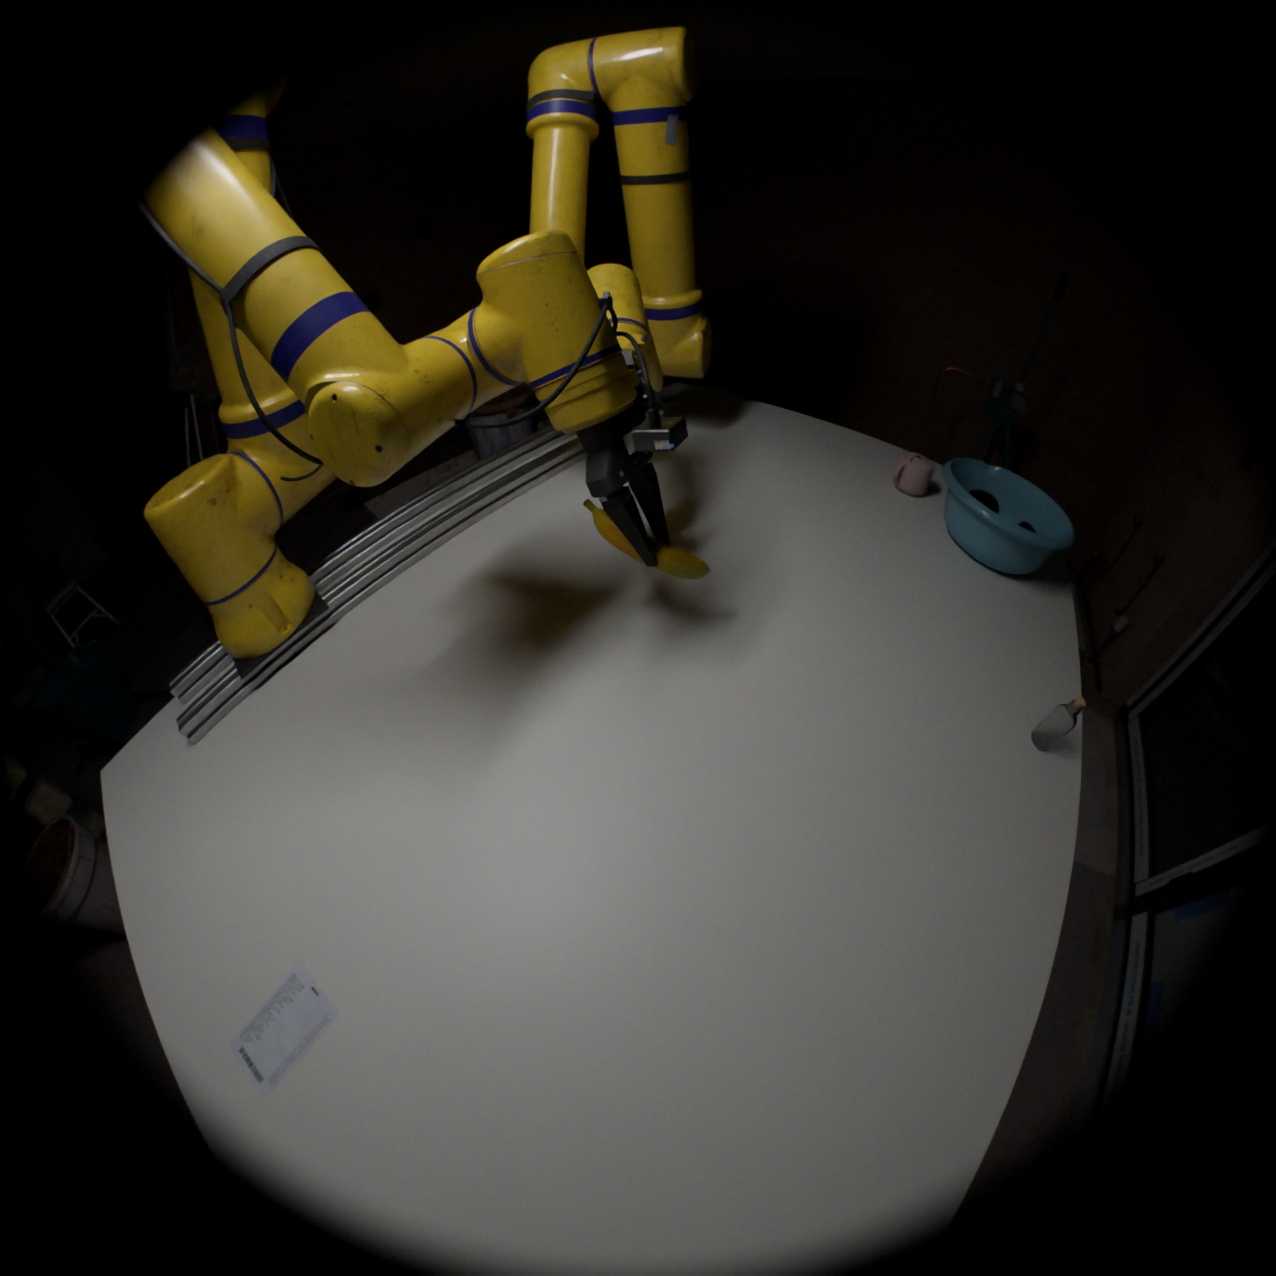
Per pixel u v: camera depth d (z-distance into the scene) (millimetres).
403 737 531
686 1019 323
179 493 382
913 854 411
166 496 387
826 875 408
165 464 2876
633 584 709
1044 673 559
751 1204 192
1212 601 850
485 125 1750
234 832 423
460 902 399
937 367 1896
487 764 508
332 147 1306
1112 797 1095
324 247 1702
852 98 1081
